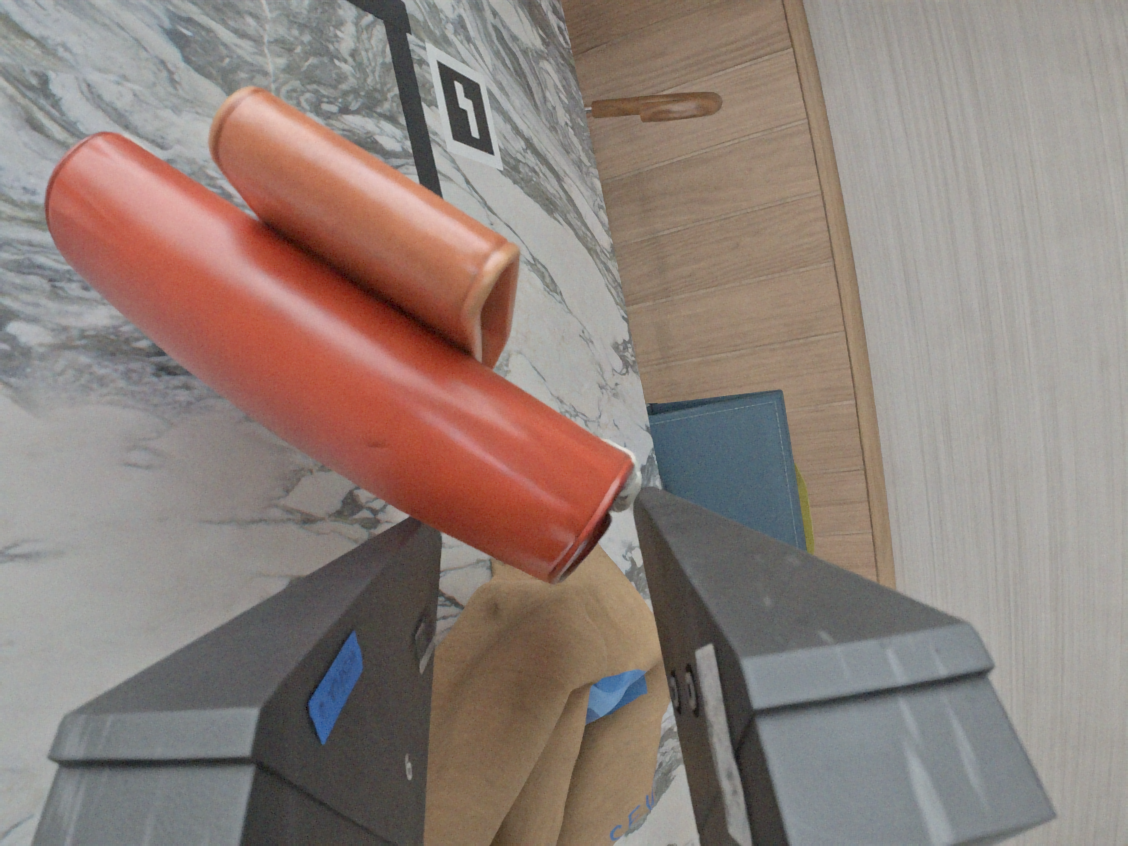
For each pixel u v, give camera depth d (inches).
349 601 3.53
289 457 7.88
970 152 28.37
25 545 4.96
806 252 32.50
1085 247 27.17
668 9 32.26
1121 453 28.42
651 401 38.17
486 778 6.03
